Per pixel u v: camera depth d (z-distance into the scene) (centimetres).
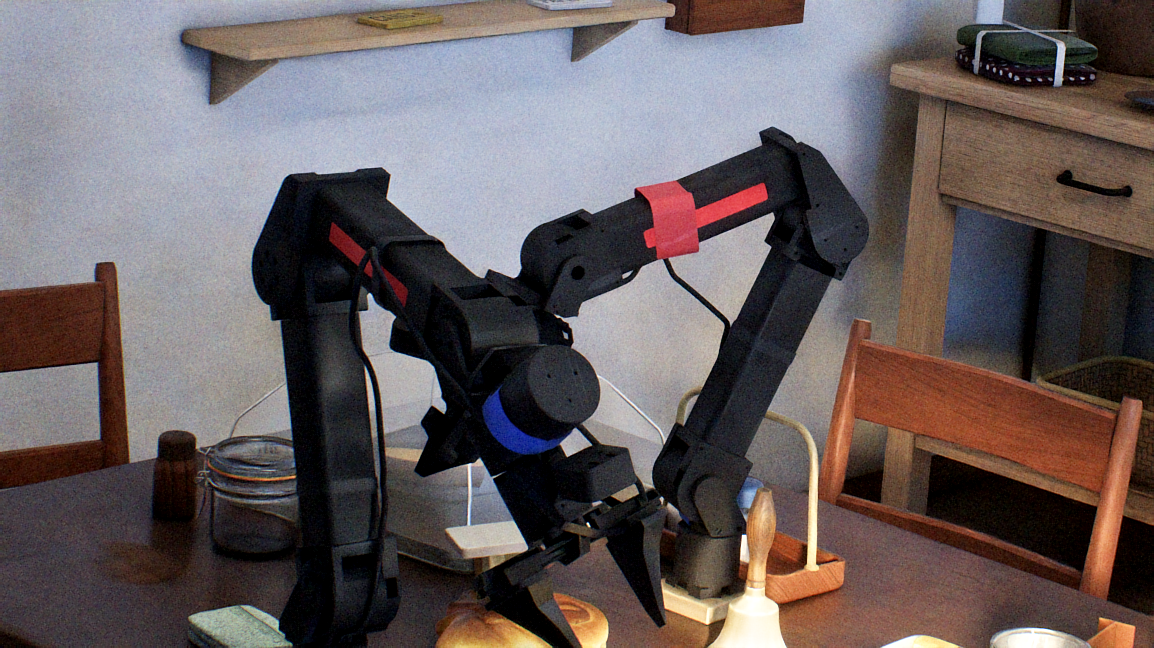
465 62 491.1
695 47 529.2
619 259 300.3
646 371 535.9
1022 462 382.1
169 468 323.5
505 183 502.6
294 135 468.5
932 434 389.3
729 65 536.3
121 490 331.5
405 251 261.9
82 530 319.2
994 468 545.6
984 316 603.7
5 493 327.6
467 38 470.9
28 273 438.0
